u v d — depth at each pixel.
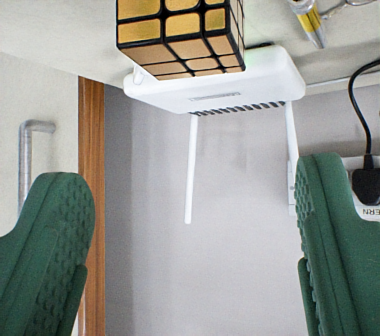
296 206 0.111
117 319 0.683
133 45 0.166
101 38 0.287
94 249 0.507
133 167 0.674
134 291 0.661
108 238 0.706
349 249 0.075
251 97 0.372
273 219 0.511
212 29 0.155
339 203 0.084
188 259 0.593
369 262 0.072
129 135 0.683
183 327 0.594
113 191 0.703
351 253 0.074
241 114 0.547
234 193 0.549
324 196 0.086
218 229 0.562
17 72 0.588
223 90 0.343
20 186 0.485
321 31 0.256
